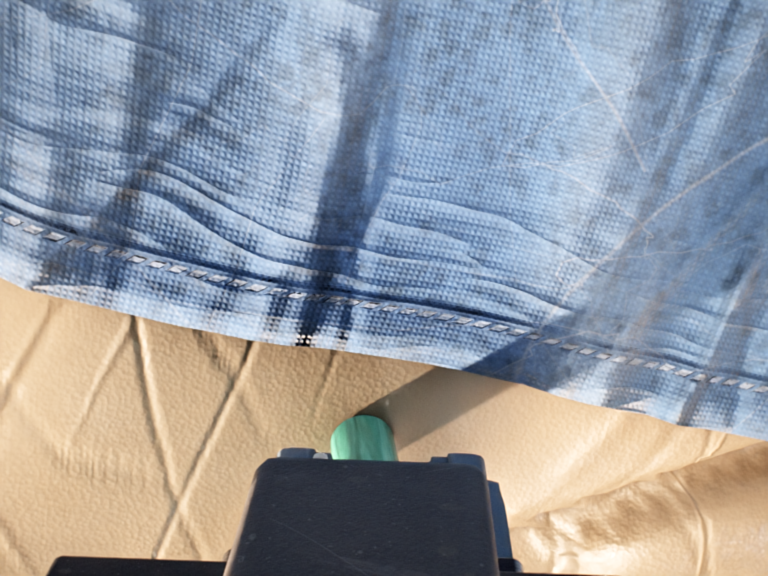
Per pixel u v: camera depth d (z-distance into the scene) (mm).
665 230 226
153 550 256
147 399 237
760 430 251
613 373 238
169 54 200
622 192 221
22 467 241
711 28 211
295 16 200
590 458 256
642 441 255
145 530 254
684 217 226
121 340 229
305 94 206
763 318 239
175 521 252
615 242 225
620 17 207
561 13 207
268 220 215
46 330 226
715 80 215
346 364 237
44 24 196
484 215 221
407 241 221
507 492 258
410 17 203
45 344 228
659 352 238
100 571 158
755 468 273
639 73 211
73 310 225
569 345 233
